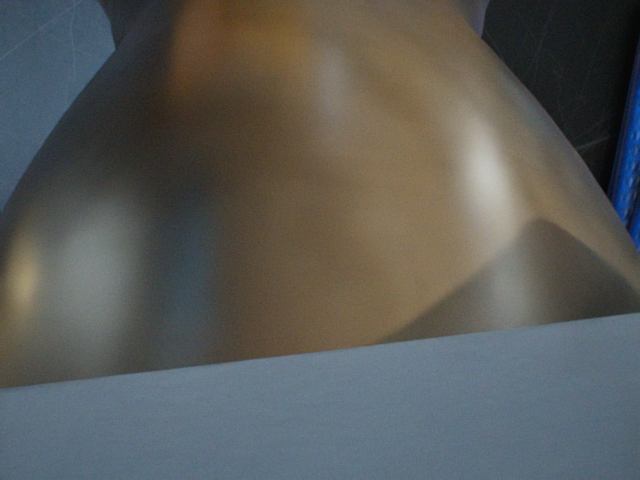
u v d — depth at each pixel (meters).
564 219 0.106
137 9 0.168
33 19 0.332
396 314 0.088
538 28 0.434
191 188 0.101
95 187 0.107
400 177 0.101
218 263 0.093
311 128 0.106
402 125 0.108
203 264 0.093
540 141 0.117
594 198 0.116
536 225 0.102
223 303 0.090
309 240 0.094
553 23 0.437
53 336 0.093
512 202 0.103
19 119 0.338
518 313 0.092
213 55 0.120
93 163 0.111
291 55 0.118
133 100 0.118
